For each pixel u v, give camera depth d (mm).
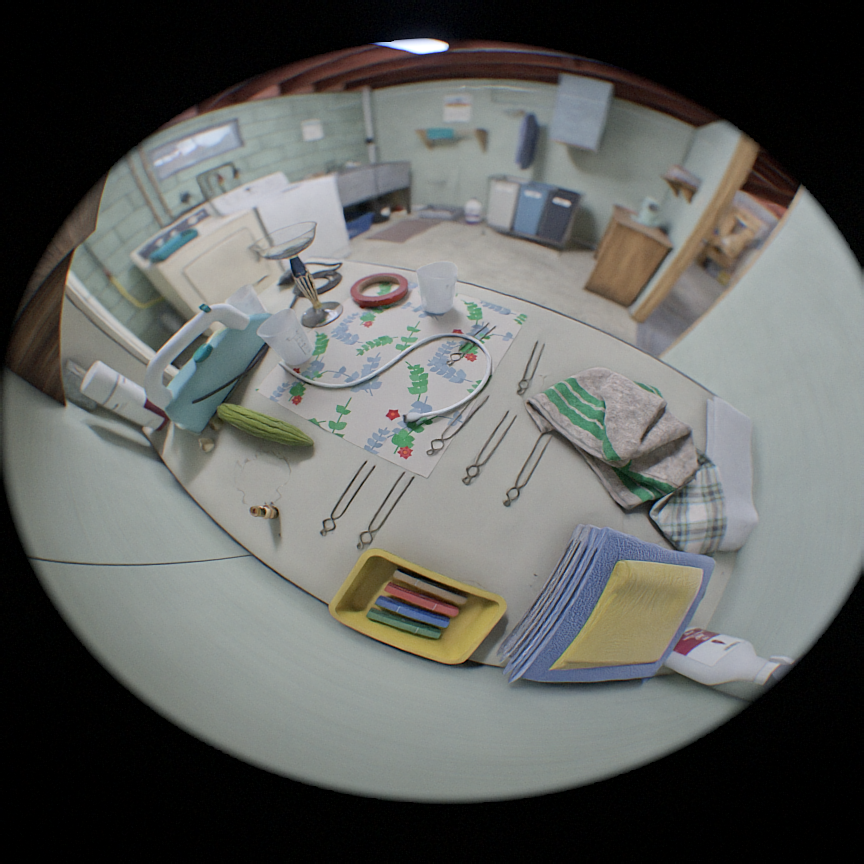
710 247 2173
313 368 373
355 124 1052
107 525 90
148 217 496
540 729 75
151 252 675
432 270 1796
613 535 210
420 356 383
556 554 272
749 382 409
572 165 1287
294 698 67
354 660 152
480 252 1953
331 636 180
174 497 248
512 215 1824
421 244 2008
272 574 250
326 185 1128
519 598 249
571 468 318
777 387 301
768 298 316
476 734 70
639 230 1042
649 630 152
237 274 1127
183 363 1434
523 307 439
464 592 250
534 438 334
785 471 230
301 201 1098
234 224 847
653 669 124
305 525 280
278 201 959
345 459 318
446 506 297
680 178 600
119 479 159
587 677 135
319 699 77
